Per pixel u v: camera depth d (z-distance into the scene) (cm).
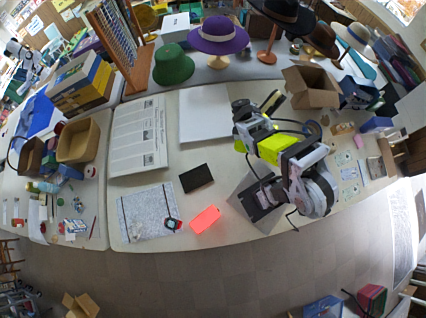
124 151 59.5
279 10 45.5
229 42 58.1
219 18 52.3
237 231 54.2
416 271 77.7
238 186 57.3
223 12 227.6
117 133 62.1
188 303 101.7
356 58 89.9
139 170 57.1
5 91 115.3
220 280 109.0
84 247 49.5
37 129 69.3
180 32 74.8
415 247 96.4
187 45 79.2
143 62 78.4
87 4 122.6
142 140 60.8
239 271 111.4
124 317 91.6
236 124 39.3
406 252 97.8
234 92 72.0
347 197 56.9
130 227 49.5
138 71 76.0
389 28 91.8
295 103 66.4
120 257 111.7
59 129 58.2
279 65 79.3
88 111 70.9
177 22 76.9
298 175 21.5
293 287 104.7
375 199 125.3
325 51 61.1
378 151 63.9
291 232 120.3
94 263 107.2
